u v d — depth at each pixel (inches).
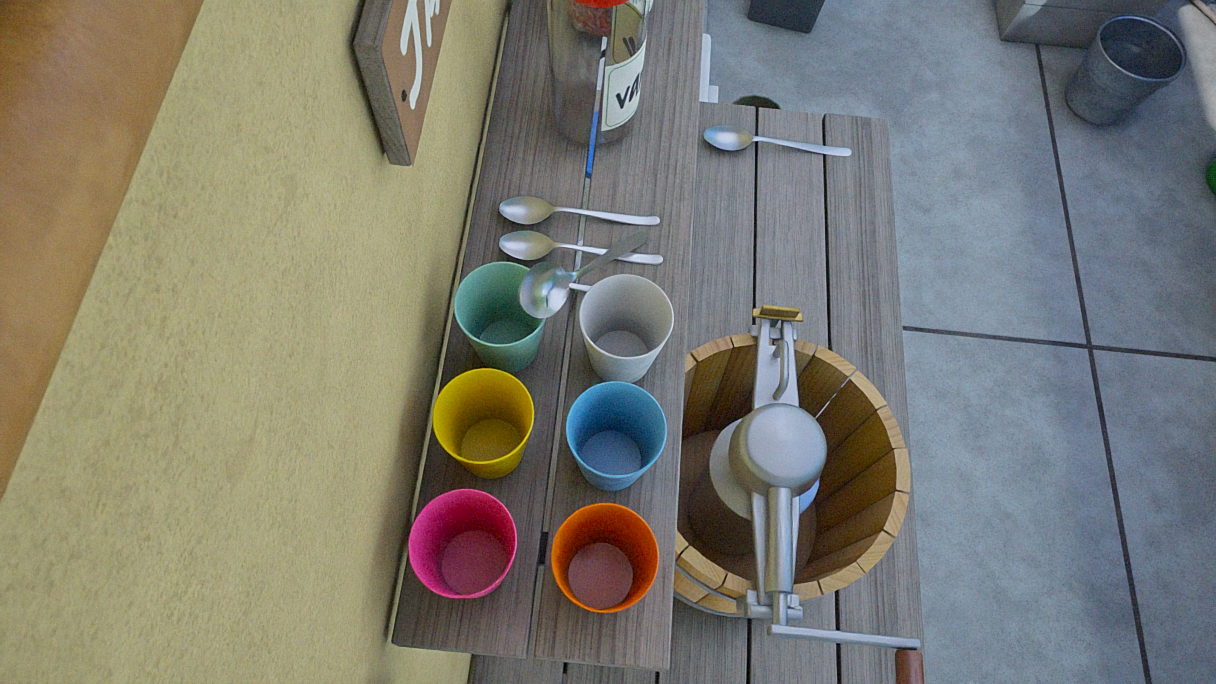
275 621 14.36
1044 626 73.91
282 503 14.13
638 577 22.45
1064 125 98.43
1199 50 104.59
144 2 5.49
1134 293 89.02
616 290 24.64
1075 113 99.05
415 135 18.02
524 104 30.35
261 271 12.33
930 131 97.12
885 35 103.26
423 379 24.47
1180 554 77.23
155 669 10.37
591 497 24.30
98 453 8.72
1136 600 75.35
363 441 18.73
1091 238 91.77
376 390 19.40
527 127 29.92
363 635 20.49
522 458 24.72
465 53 25.82
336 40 14.48
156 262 9.46
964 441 80.99
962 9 105.77
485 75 29.79
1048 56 103.00
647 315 25.26
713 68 99.70
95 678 9.08
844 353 51.20
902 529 46.72
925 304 87.25
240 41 10.94
